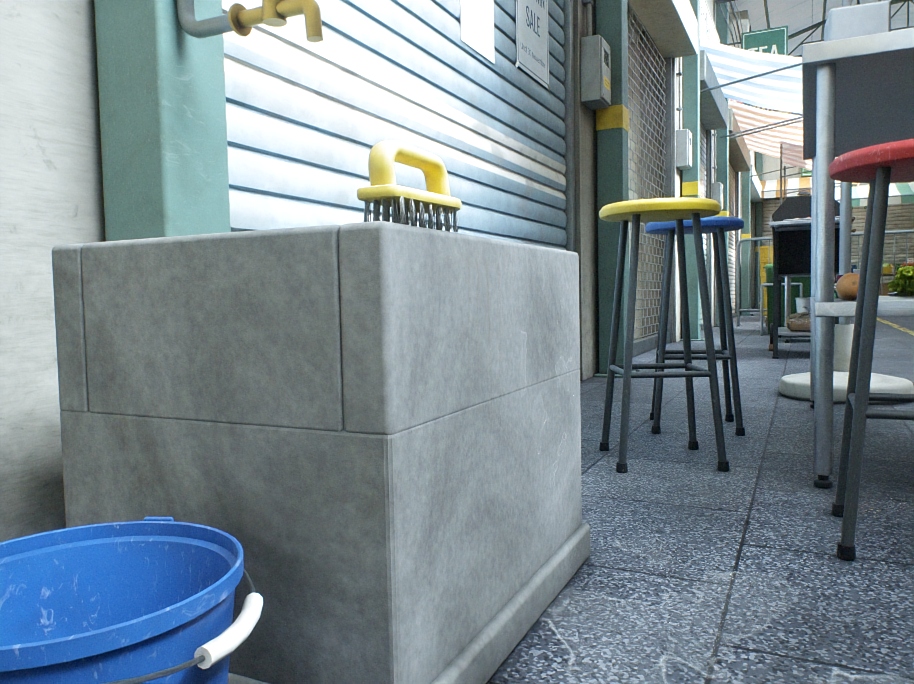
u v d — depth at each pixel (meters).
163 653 0.509
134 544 0.699
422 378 0.707
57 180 1.097
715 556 1.221
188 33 1.088
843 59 1.542
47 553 0.672
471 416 0.812
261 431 0.718
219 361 0.737
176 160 1.101
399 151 0.694
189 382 0.757
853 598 1.045
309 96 1.749
